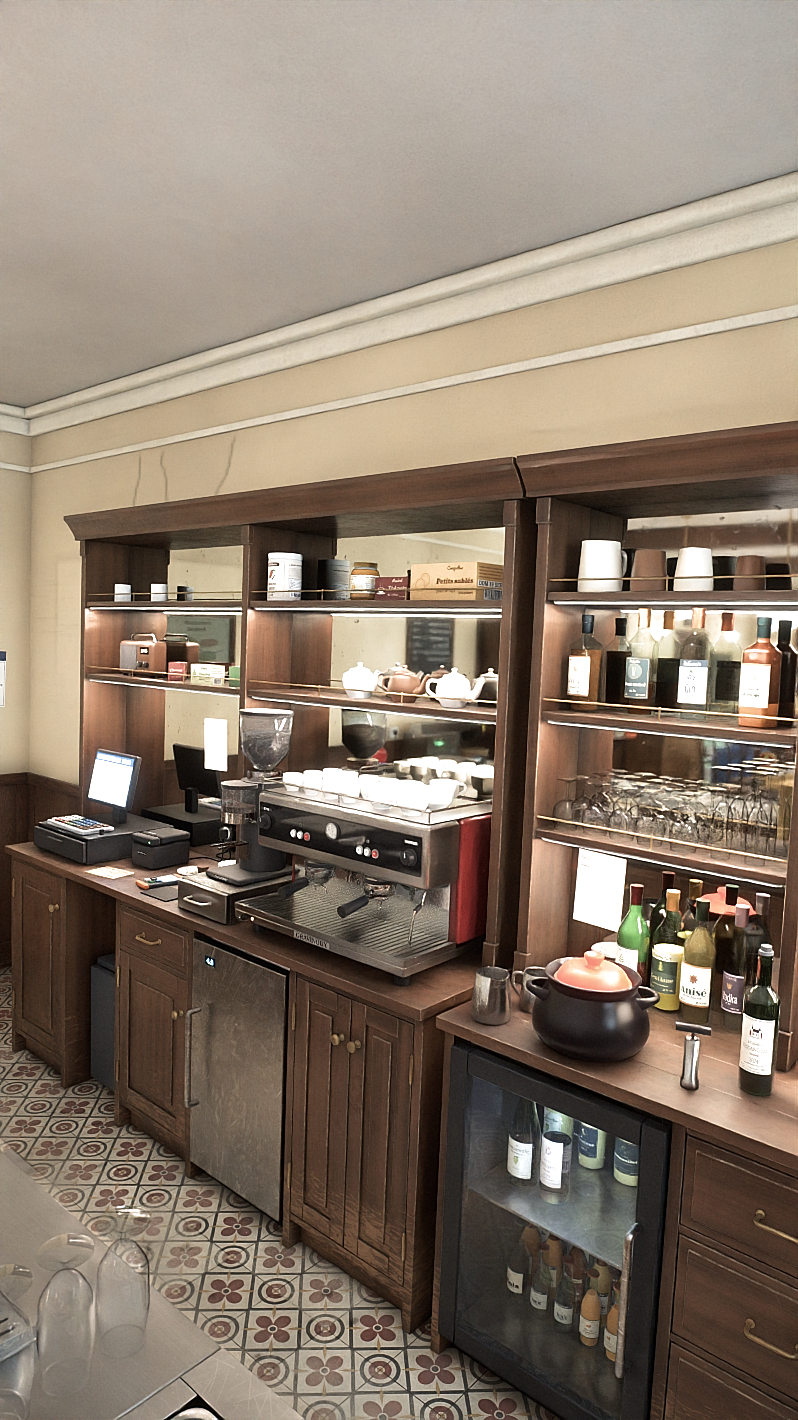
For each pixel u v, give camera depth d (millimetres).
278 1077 2645
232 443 3583
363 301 2982
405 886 2619
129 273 2813
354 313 2998
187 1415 1059
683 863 2130
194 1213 2810
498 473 2375
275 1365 2223
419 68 1746
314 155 2082
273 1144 2672
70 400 4256
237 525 3189
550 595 2351
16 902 3767
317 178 2188
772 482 2016
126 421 4090
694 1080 1880
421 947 2463
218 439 3643
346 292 2909
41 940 3635
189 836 3595
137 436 4034
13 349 3620
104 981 3497
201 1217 2792
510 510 2406
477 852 2542
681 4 1536
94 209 2387
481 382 2765
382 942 2530
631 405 2435
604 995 1969
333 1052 2511
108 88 1844
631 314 2425
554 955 2541
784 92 1767
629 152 2015
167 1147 3159
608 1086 1898
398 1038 2332
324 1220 2548
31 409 4516
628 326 2433
